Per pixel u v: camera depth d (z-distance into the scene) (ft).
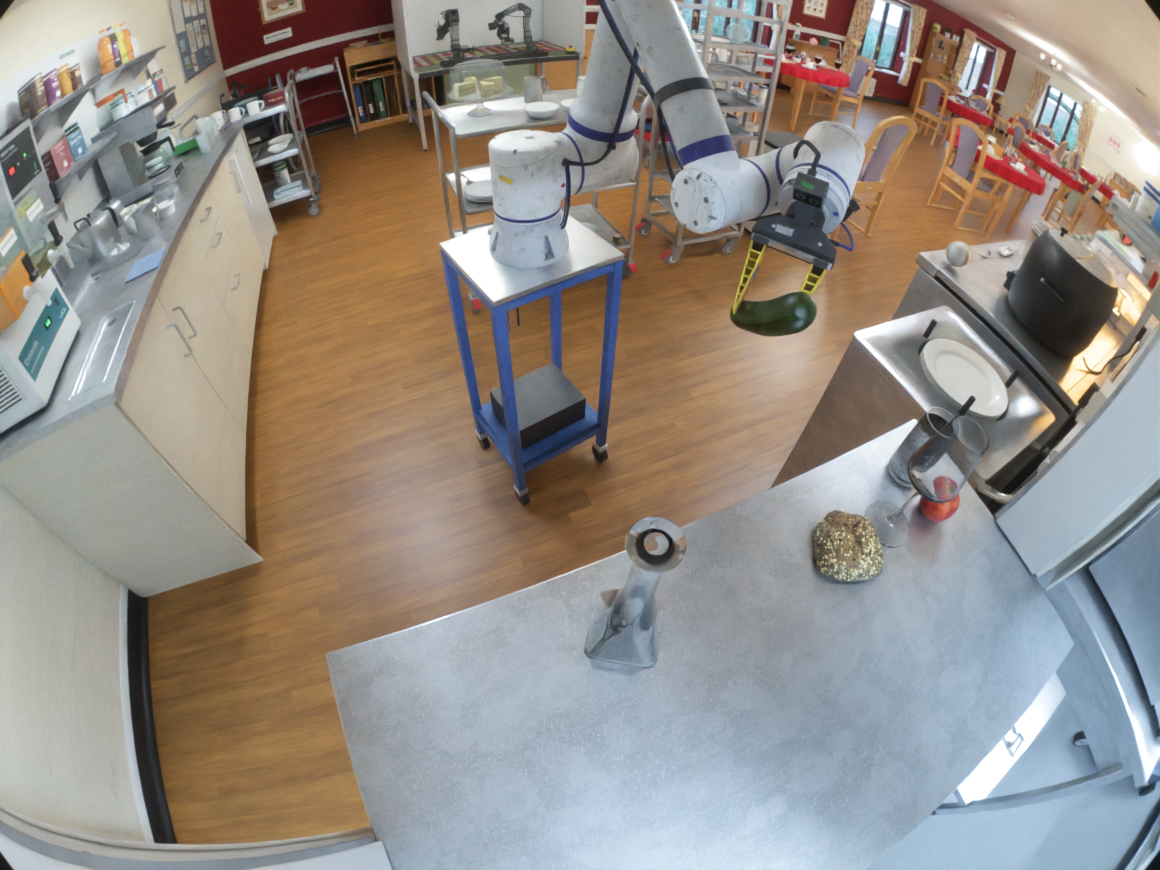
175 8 6.549
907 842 3.247
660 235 9.529
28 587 2.616
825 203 1.924
